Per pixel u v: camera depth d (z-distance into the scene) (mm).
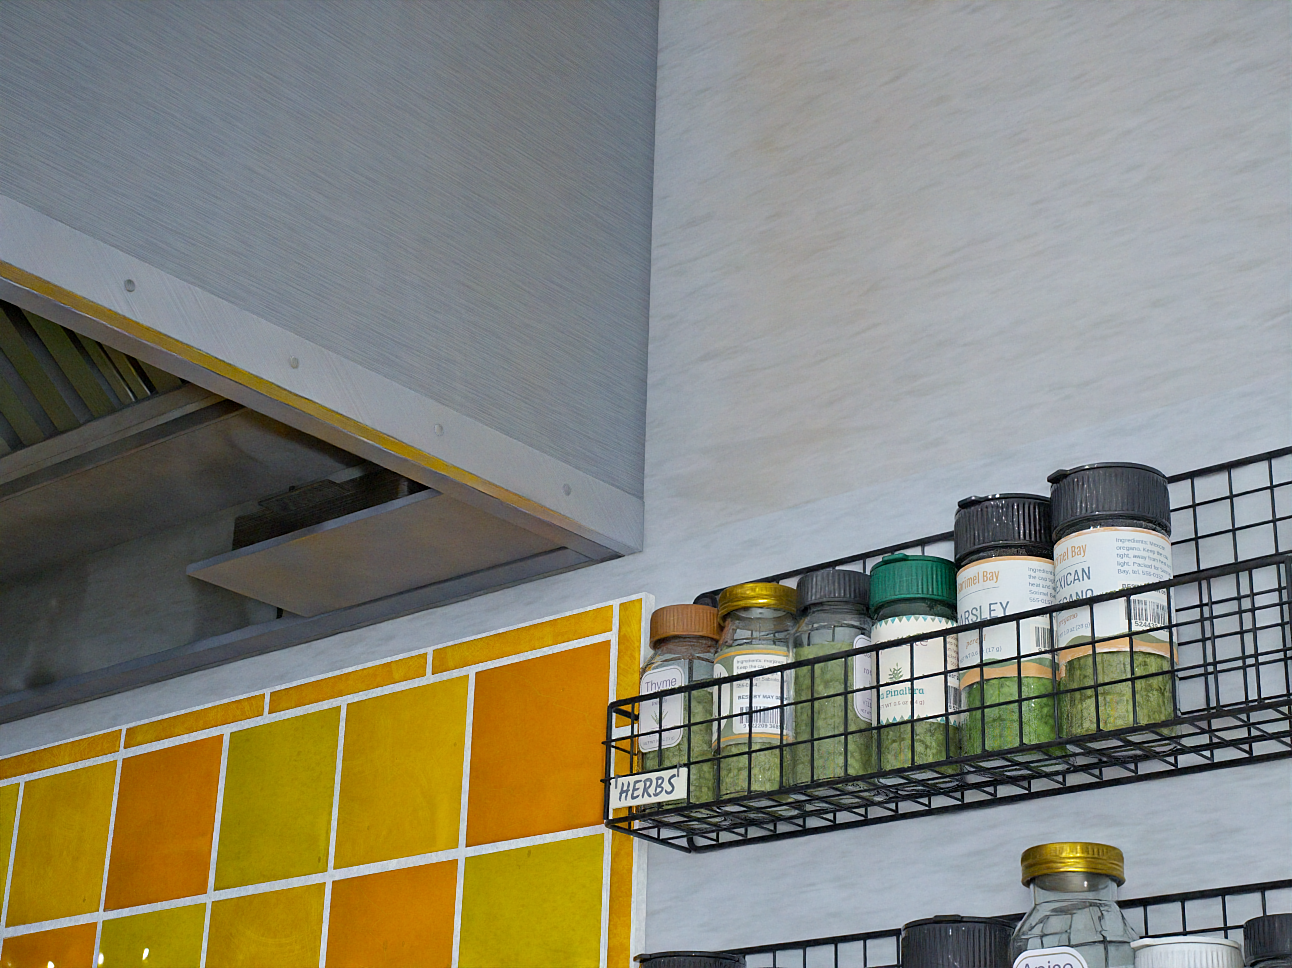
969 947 980
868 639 1092
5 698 1592
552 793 1241
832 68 1293
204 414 1397
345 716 1378
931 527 1142
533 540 1261
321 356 1099
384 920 1297
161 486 1494
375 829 1327
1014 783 1040
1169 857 998
